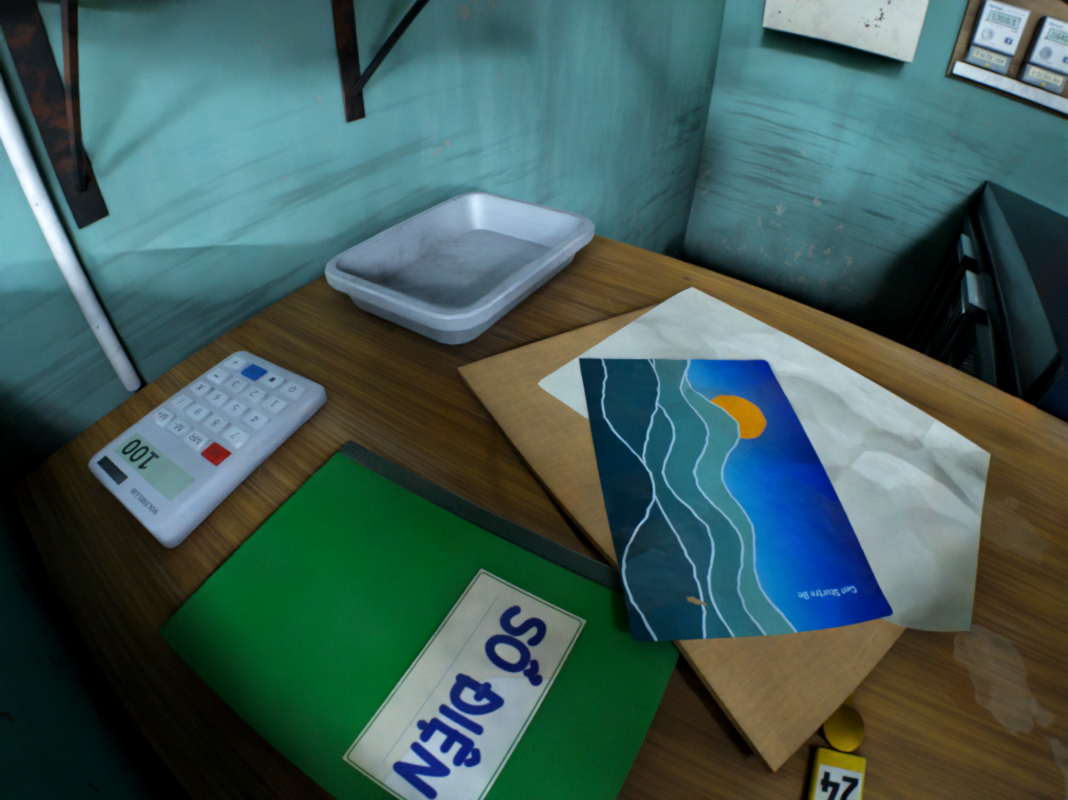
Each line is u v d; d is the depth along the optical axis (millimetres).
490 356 363
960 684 175
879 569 224
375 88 430
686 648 191
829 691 177
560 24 618
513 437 299
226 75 306
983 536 237
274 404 302
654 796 160
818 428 304
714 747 173
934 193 1156
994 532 238
